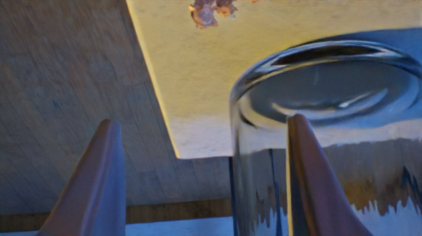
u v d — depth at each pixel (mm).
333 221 117
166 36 328
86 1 1979
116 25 2088
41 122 2578
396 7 317
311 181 125
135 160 2903
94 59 2238
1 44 2133
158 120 2615
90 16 2041
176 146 429
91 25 2080
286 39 335
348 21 325
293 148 134
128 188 3152
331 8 316
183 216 3301
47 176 2996
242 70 357
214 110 392
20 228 3332
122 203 144
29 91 2384
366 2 313
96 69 2290
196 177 3086
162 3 306
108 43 2166
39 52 2185
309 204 122
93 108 2510
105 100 2466
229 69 356
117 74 2324
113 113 2550
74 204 123
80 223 119
